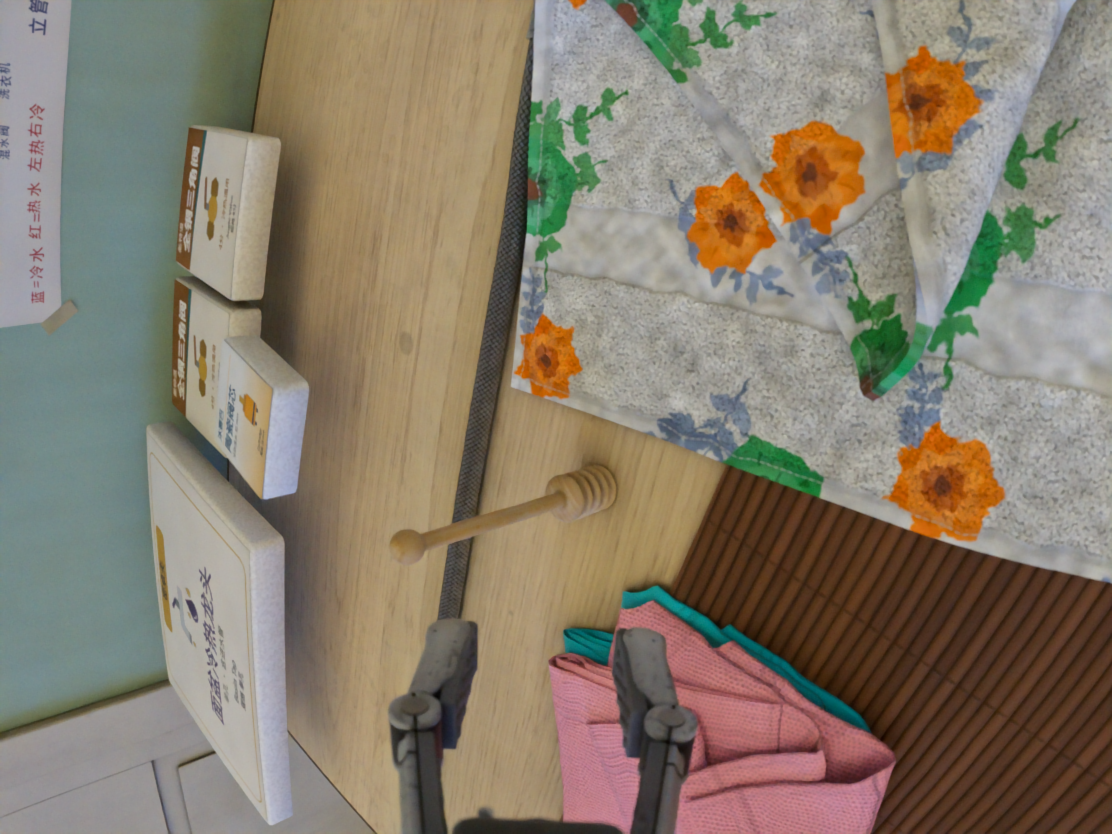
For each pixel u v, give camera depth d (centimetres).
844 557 23.9
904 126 18.1
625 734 15.6
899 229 20.3
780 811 24.1
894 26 18.6
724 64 23.4
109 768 70.2
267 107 46.8
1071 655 18.8
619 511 30.7
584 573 32.6
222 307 41.8
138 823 75.9
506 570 36.2
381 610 44.9
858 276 21.5
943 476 20.9
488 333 32.8
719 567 27.5
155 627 61.6
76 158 41.8
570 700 31.5
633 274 28.0
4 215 39.3
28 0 34.9
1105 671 18.0
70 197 42.7
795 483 24.4
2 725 50.9
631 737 15.4
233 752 49.4
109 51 40.3
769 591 26.1
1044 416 18.4
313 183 43.5
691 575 28.4
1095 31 14.8
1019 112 16.4
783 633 25.9
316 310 45.0
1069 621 18.8
